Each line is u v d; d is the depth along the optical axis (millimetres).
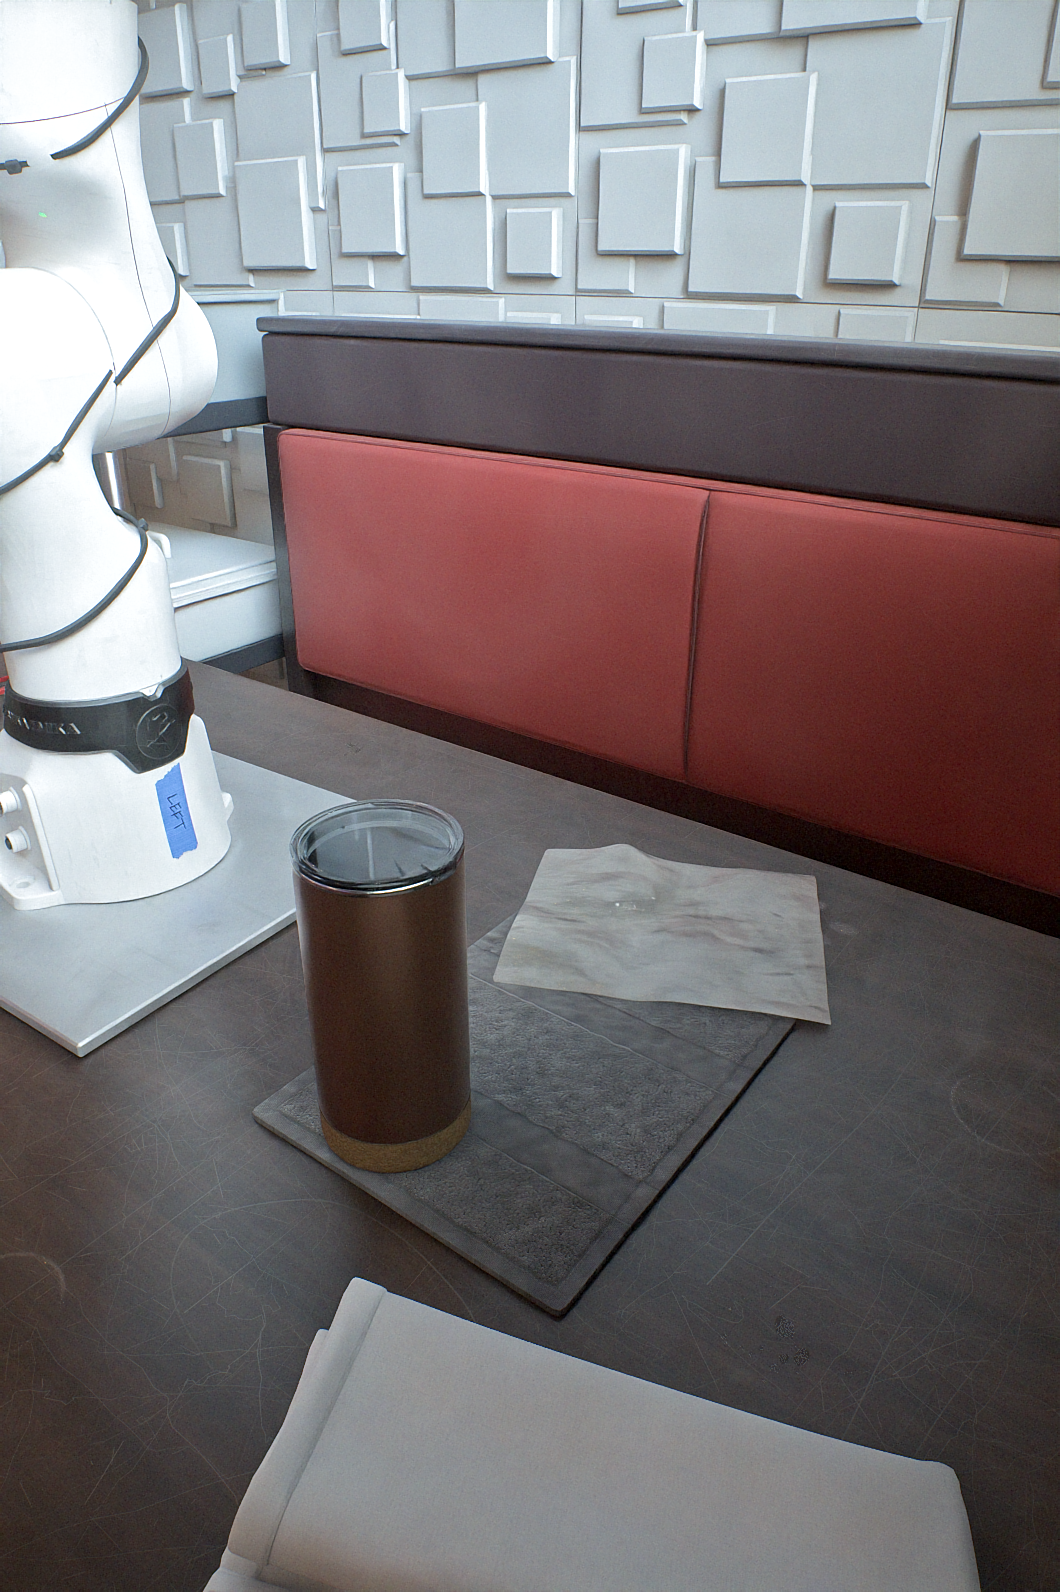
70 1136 528
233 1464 381
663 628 1281
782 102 1230
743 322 1366
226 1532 360
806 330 1332
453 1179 501
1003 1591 342
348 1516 298
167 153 1863
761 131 1257
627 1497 327
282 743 964
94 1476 376
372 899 429
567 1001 624
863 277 1250
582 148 1417
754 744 1263
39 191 542
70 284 586
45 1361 417
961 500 1055
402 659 1569
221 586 1701
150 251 592
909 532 1070
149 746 683
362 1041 463
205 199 1853
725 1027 603
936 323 1239
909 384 1044
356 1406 332
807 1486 341
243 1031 603
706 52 1275
